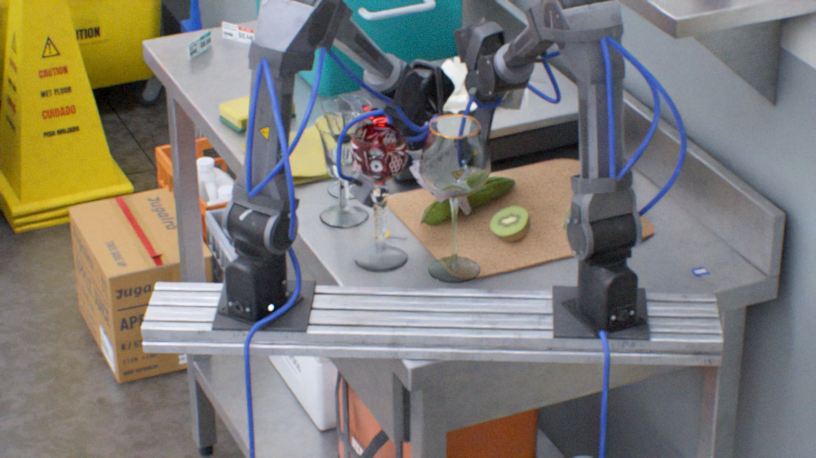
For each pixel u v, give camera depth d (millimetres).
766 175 2744
